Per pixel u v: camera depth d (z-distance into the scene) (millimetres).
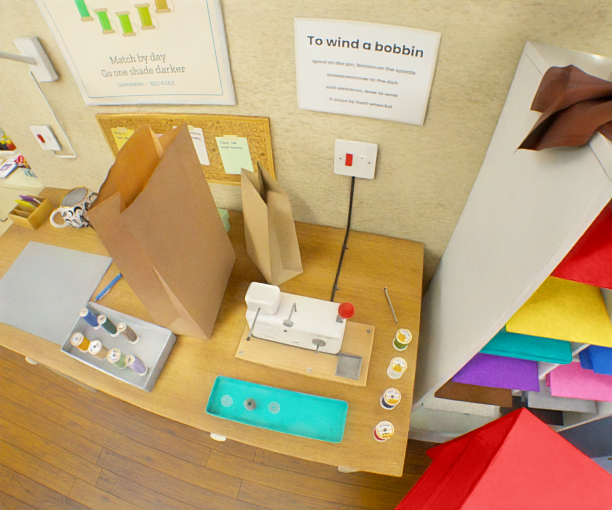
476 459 772
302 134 676
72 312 714
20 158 1071
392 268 790
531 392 725
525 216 398
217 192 874
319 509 1105
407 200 750
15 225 907
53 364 637
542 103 337
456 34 445
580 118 254
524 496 519
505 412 833
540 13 383
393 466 534
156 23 517
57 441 1211
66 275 780
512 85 470
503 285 439
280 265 742
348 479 1173
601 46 390
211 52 554
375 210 799
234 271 789
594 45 391
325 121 640
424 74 510
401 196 746
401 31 461
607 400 601
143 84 632
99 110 718
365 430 575
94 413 1300
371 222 834
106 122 732
